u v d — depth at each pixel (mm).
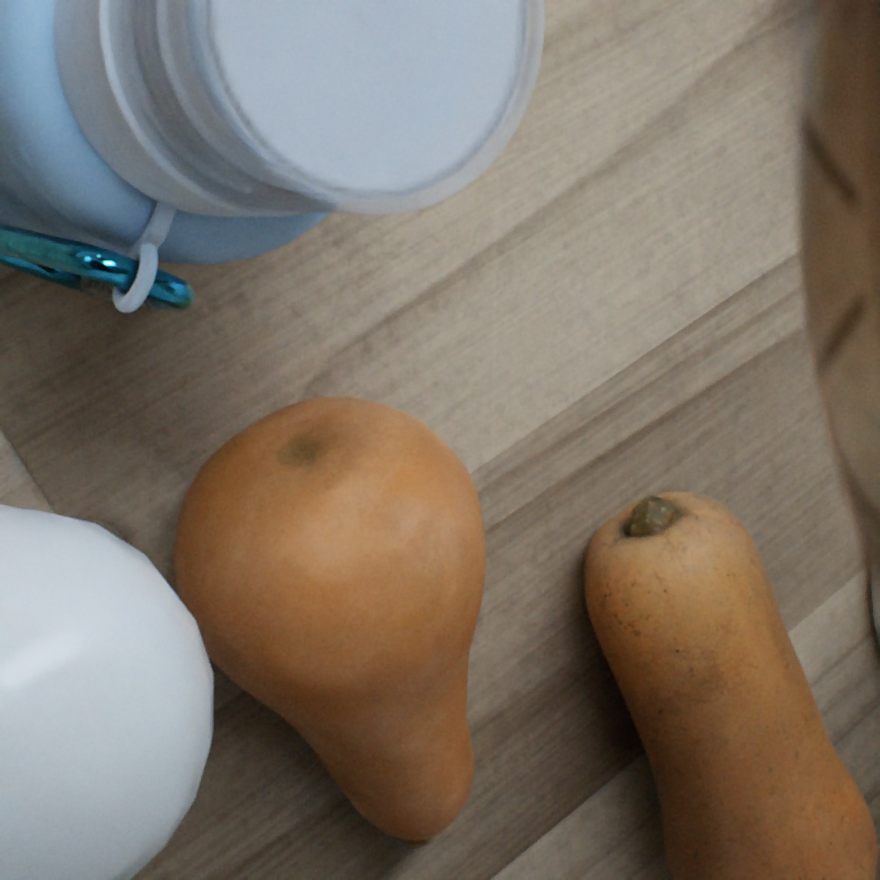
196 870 347
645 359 396
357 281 346
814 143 60
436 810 342
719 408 412
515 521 381
